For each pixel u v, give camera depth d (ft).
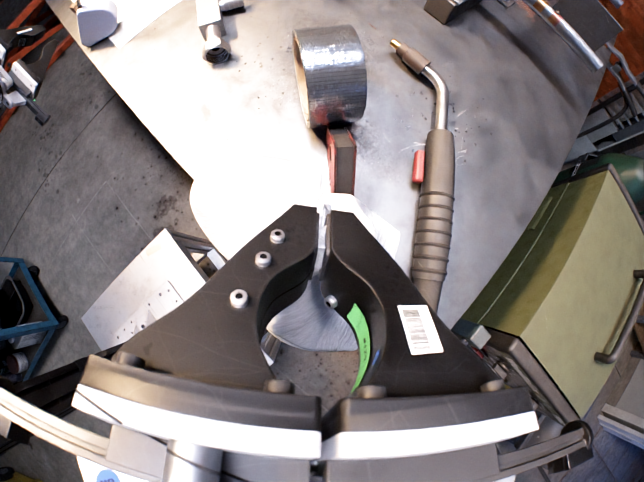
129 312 2.168
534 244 1.625
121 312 2.162
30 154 3.681
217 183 0.855
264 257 0.240
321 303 0.592
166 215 3.773
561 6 0.674
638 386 3.408
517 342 1.154
